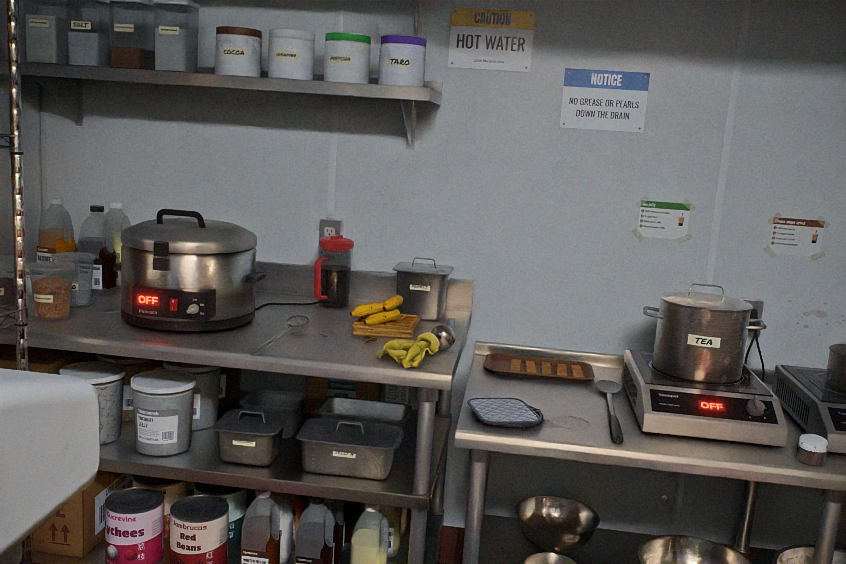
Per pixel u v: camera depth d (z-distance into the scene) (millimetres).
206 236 2072
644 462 1889
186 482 2423
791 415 2176
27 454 501
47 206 2763
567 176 2524
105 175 2716
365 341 2153
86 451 572
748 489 2525
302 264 2685
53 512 543
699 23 2395
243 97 2608
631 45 2430
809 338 2519
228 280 2107
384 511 2351
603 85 2457
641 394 2030
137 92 2650
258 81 2294
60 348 2027
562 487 2710
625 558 2469
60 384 543
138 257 2059
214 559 2203
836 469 1862
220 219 2693
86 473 575
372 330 2210
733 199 2473
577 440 1931
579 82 2464
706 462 1872
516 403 2093
